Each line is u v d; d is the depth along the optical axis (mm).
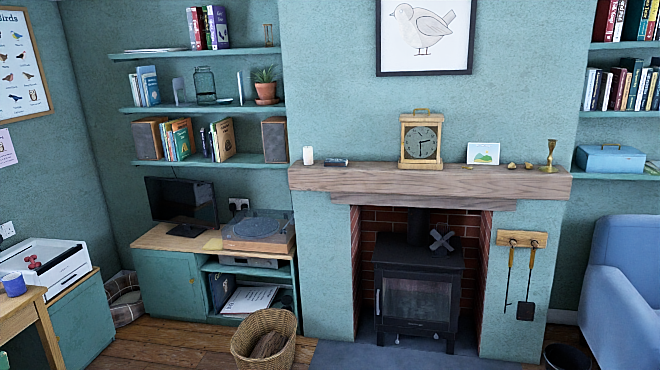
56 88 2696
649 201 2302
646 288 2175
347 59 2010
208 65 2598
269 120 2431
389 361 2417
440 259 2297
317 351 2520
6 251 2337
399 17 1891
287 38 2039
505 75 1881
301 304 2569
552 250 2107
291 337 2302
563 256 2514
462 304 2741
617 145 2242
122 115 2856
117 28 2647
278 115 2608
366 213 2670
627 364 1814
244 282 3106
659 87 1930
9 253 2314
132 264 3300
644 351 1703
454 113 1986
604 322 2045
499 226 2125
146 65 2690
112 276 3243
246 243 2487
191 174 2896
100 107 2873
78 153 2885
